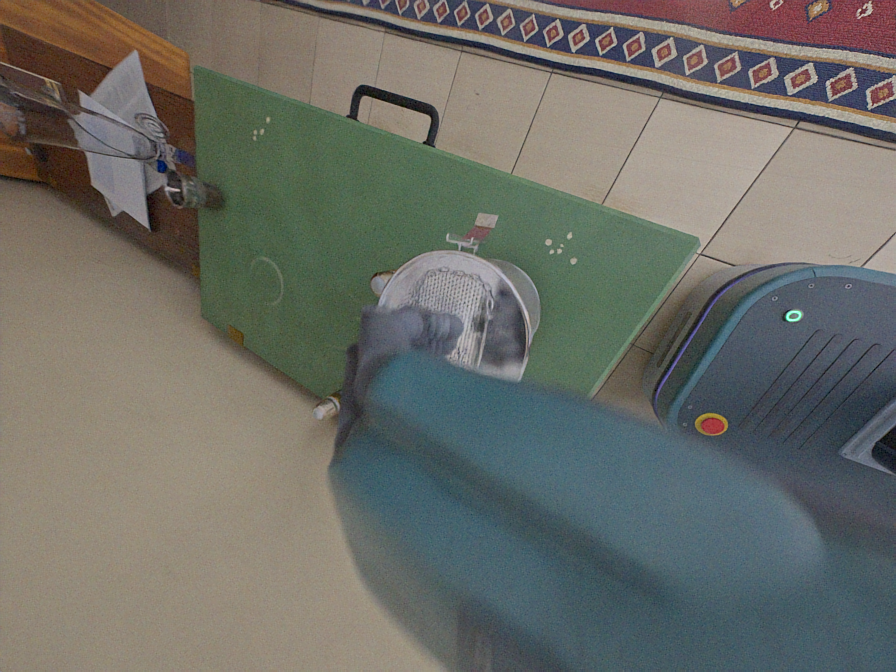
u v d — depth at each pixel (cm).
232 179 42.0
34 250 63.8
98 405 39.0
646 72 60.0
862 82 50.0
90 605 24.4
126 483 32.5
